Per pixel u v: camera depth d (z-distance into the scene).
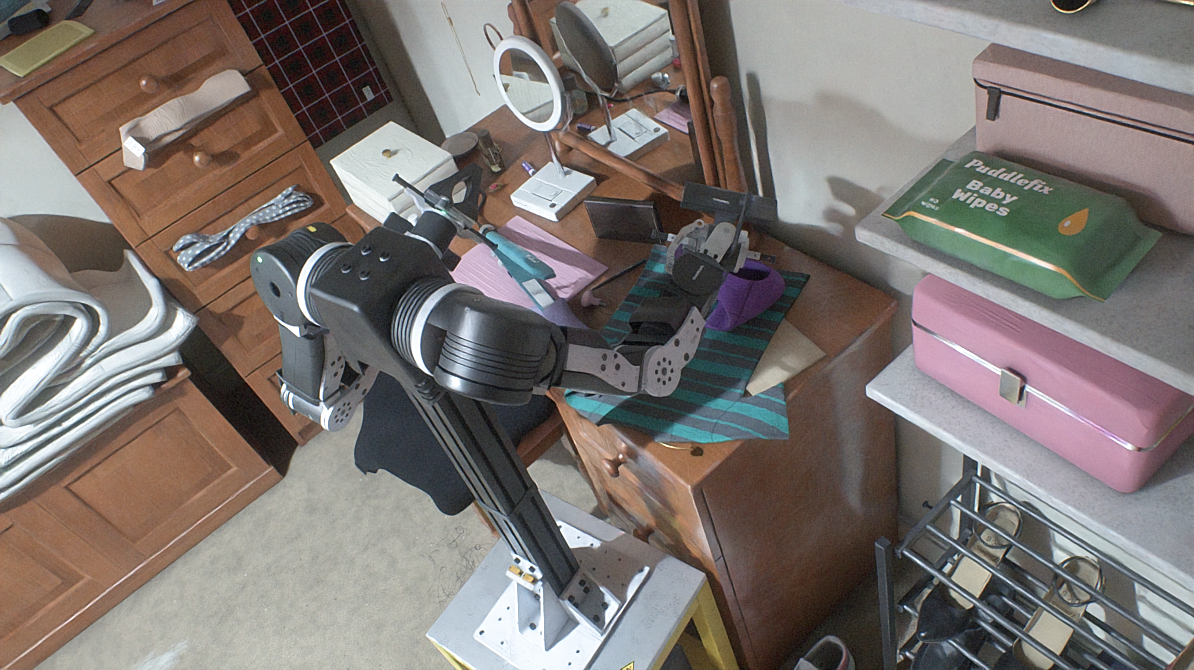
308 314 0.995
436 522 2.224
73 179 2.233
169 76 1.855
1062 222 0.754
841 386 1.387
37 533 2.082
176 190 1.975
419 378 0.938
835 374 1.356
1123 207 0.755
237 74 1.920
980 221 0.781
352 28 2.451
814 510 1.533
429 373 0.902
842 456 1.507
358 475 2.399
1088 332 0.737
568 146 1.833
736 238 1.097
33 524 2.066
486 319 0.833
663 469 1.240
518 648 1.409
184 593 2.274
